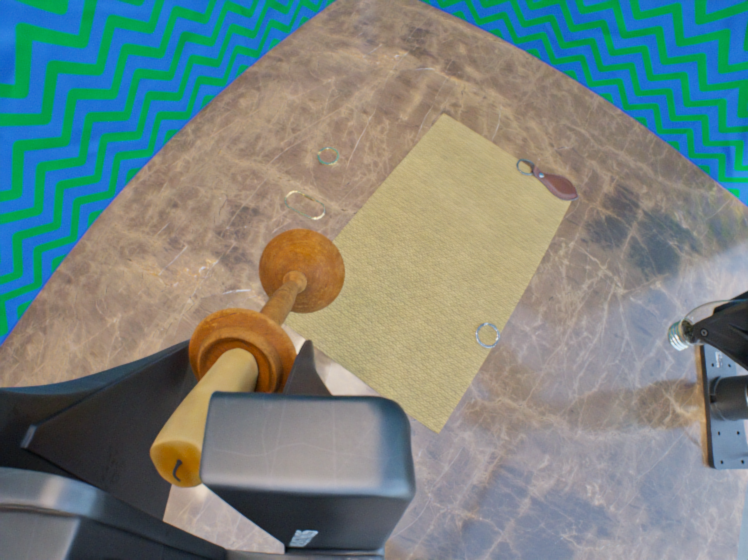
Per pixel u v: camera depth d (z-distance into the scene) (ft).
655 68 1.702
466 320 1.507
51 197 1.246
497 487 1.308
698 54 1.504
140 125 1.486
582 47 1.883
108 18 1.044
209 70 1.660
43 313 1.375
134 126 1.458
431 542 1.226
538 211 1.710
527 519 1.269
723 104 1.599
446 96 1.924
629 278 1.651
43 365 1.303
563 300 1.584
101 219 1.544
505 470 1.332
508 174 1.766
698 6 1.361
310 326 1.452
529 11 1.892
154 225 1.554
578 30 1.813
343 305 1.490
